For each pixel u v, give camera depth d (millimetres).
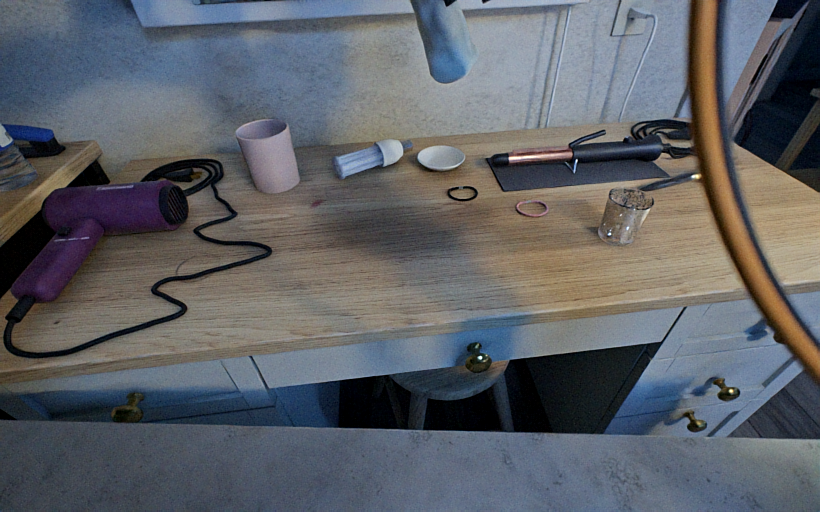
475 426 1106
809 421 1089
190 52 729
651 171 686
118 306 482
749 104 1300
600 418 750
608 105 896
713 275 492
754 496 274
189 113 800
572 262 518
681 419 769
